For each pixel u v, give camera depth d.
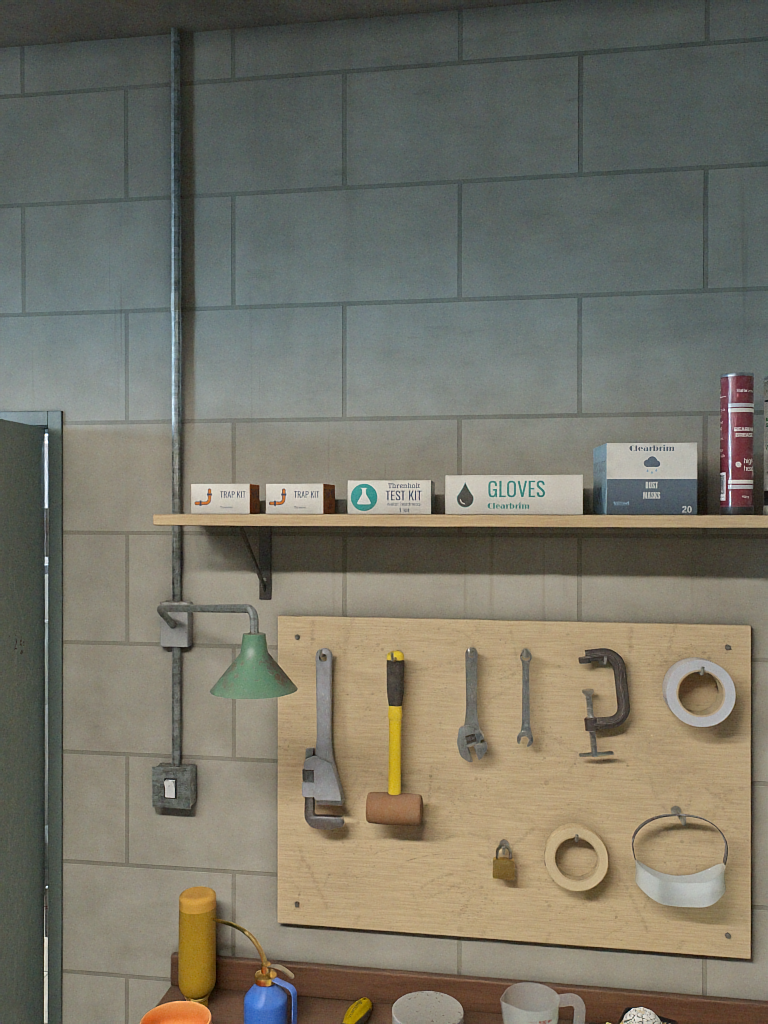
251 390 1.761
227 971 1.753
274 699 1.757
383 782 1.704
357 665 1.710
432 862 1.690
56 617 1.820
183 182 1.781
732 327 1.621
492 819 1.672
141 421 1.797
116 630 1.807
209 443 1.775
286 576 1.752
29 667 1.755
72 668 1.822
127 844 1.806
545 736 1.656
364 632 1.708
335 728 1.717
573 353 1.665
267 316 1.755
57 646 1.820
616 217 1.652
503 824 1.669
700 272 1.629
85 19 1.731
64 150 1.819
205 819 1.780
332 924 1.720
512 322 1.682
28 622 1.750
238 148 1.763
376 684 1.705
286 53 1.747
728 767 1.606
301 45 1.742
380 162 1.719
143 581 1.798
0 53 1.840
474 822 1.677
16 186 1.836
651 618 1.646
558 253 1.668
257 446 1.760
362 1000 1.656
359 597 1.730
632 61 1.646
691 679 1.616
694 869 1.616
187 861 1.786
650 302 1.643
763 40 1.611
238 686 1.367
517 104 1.679
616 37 1.650
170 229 1.785
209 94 1.771
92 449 1.813
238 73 1.762
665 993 1.636
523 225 1.678
